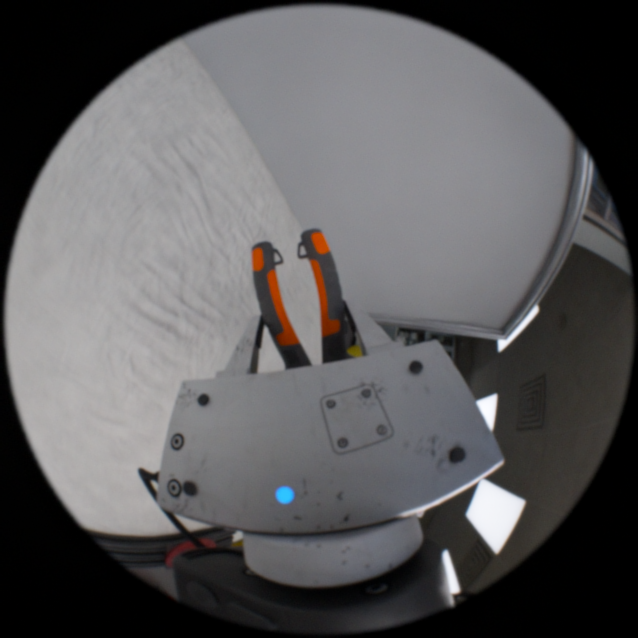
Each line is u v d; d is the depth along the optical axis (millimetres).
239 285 438
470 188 290
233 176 349
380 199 434
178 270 295
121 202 158
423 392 64
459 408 55
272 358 577
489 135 152
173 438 55
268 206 473
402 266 617
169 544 129
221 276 388
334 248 663
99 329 167
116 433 171
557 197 130
